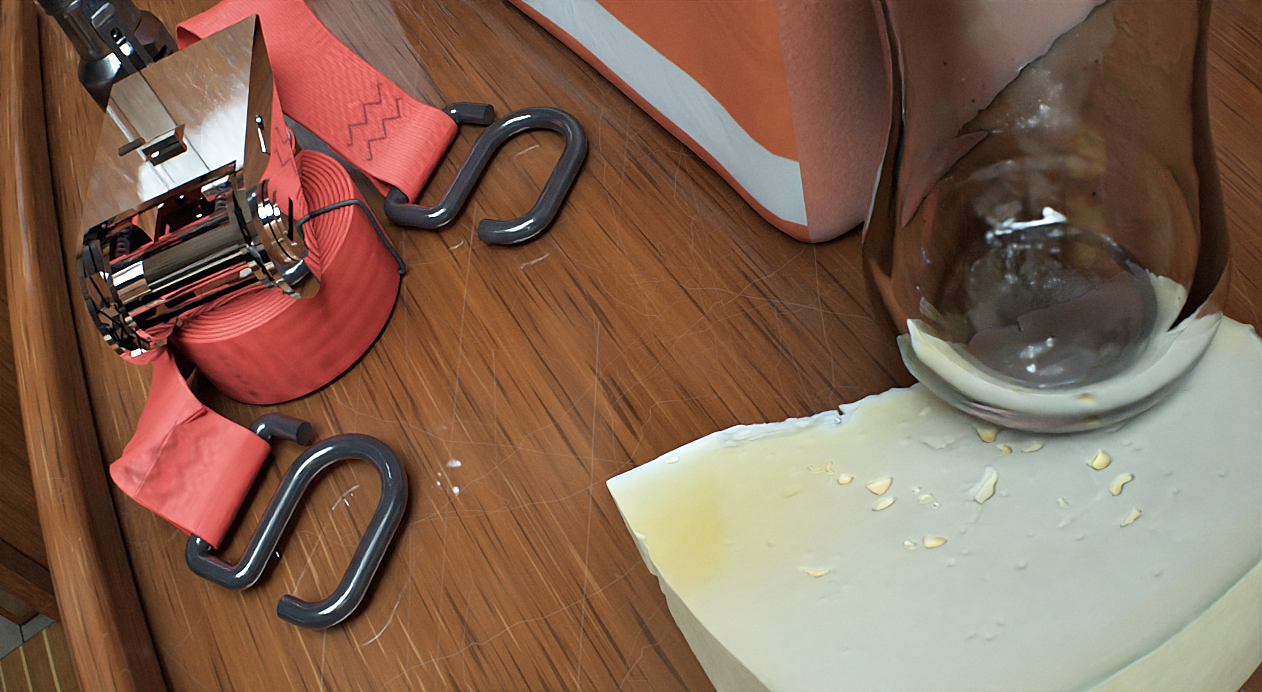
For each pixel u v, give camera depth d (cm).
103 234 18.4
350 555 19.6
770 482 16.9
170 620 19.7
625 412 19.9
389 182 23.6
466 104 25.0
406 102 24.6
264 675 18.5
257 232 17.3
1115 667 10.6
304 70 23.1
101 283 17.8
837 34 16.1
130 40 26.1
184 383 19.9
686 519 17.0
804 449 17.3
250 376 21.0
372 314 21.9
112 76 26.5
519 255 22.7
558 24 25.1
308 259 19.5
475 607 18.4
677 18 19.3
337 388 21.9
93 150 29.8
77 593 18.2
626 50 22.4
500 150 24.7
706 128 21.0
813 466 16.8
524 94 25.6
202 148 18.2
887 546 14.4
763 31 16.2
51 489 19.8
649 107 23.0
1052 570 12.5
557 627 17.8
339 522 20.0
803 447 17.4
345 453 20.1
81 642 17.5
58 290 25.0
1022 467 14.6
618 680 17.0
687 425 19.4
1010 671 11.4
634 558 18.2
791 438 17.8
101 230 18.5
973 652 11.9
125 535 21.2
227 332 20.0
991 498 14.3
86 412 22.6
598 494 19.0
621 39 22.3
